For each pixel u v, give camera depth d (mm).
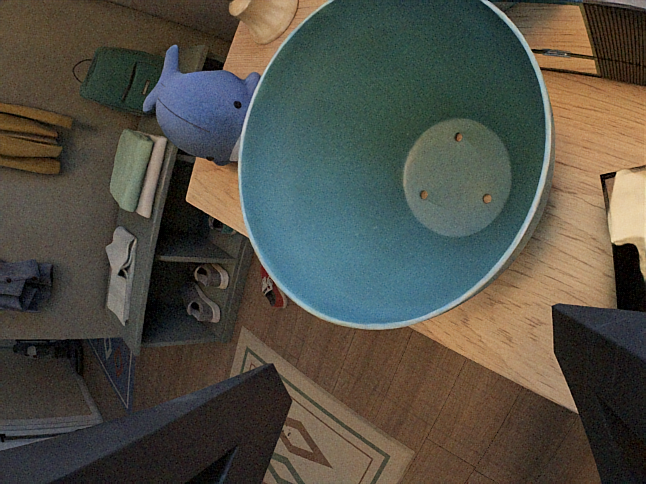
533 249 241
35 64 1031
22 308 1143
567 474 754
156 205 1224
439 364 1057
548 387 224
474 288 150
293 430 1401
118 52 1098
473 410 972
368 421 1194
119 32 1214
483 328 261
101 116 1300
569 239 224
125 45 1255
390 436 1135
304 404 1372
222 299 1613
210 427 55
